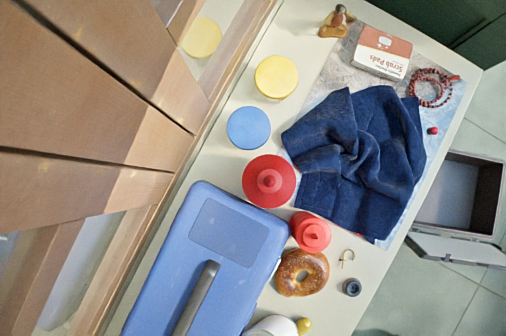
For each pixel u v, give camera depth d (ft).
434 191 5.424
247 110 2.437
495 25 2.598
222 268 2.213
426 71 2.719
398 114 2.658
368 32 2.645
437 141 2.728
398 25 2.759
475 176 5.433
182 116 1.726
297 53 2.748
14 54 0.560
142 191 1.720
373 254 2.707
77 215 1.136
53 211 0.966
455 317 5.393
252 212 2.229
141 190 1.696
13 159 0.693
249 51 2.597
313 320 2.691
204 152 2.724
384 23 2.759
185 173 2.677
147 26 0.954
